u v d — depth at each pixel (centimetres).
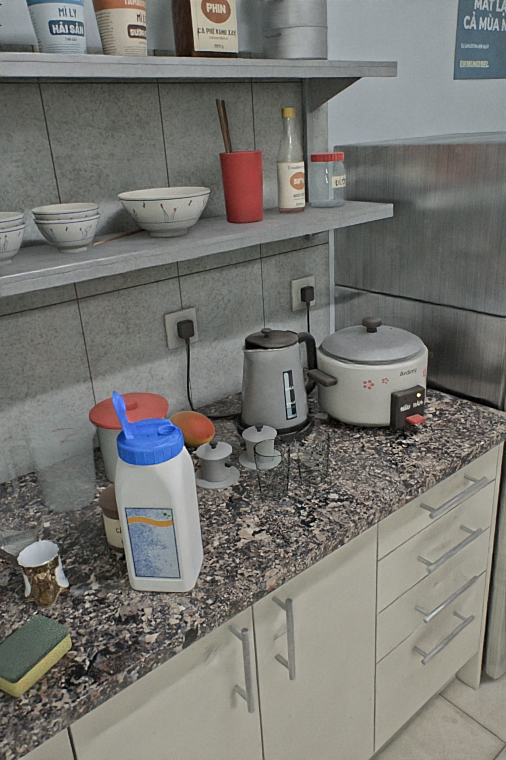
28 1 97.0
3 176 112.2
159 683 91.6
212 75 107.4
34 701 77.5
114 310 133.4
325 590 113.8
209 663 97.8
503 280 136.4
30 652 80.7
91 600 93.5
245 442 127.6
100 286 129.9
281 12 123.5
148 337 140.8
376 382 131.4
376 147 151.9
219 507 114.2
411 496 117.4
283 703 114.2
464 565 149.7
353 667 127.5
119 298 133.5
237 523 109.3
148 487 86.8
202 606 90.9
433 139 158.4
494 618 166.4
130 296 135.1
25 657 80.0
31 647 81.4
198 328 149.3
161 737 94.9
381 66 133.2
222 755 106.1
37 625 85.0
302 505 113.3
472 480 136.1
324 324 178.4
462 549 146.8
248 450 127.5
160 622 88.4
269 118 147.1
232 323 155.8
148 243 114.2
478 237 138.0
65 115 116.5
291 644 103.6
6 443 125.4
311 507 112.6
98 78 118.7
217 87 135.9
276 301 163.8
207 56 116.2
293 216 136.7
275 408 133.7
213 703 101.0
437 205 143.6
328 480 120.7
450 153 137.5
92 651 84.3
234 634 97.5
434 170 141.7
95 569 100.0
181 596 93.1
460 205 139.2
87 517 113.7
